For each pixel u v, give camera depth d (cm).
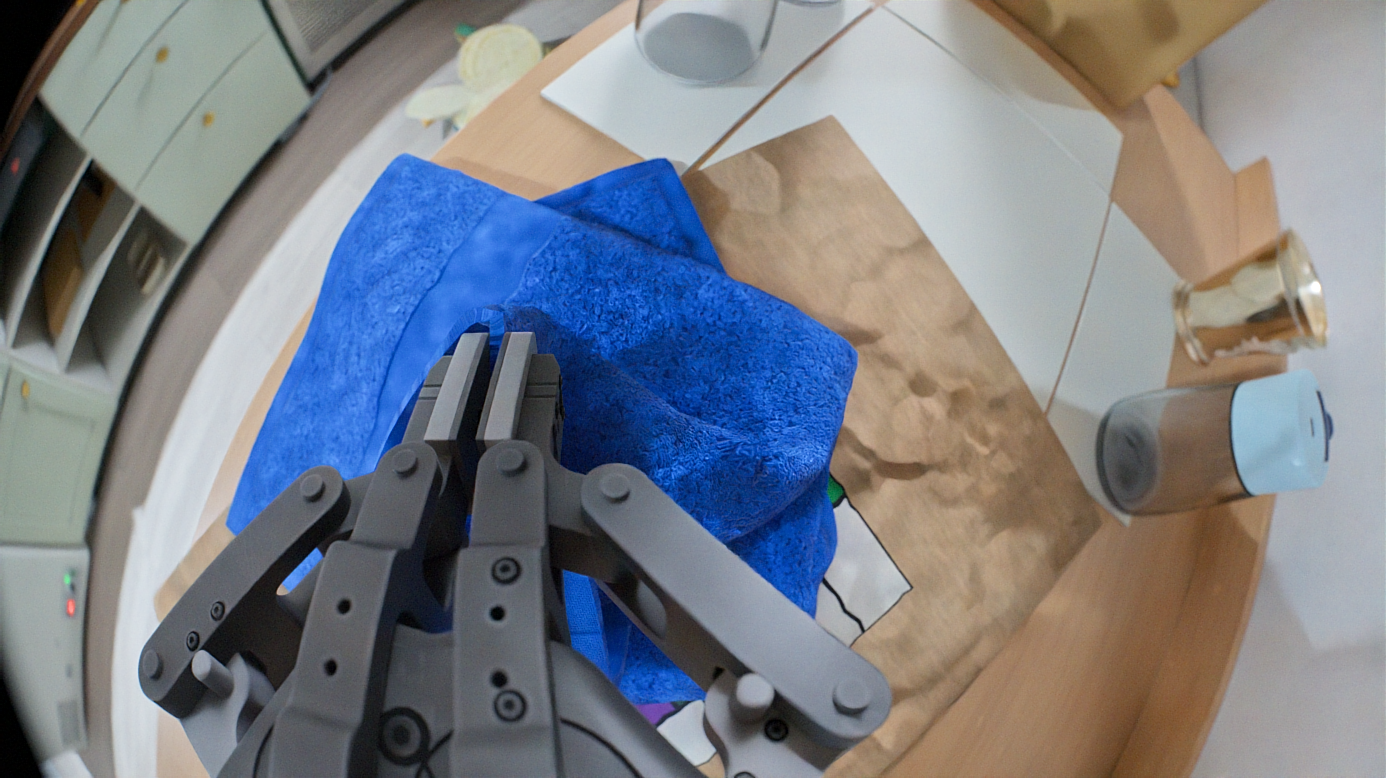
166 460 61.7
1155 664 25.1
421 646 5.3
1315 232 29.2
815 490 18.7
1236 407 17.6
